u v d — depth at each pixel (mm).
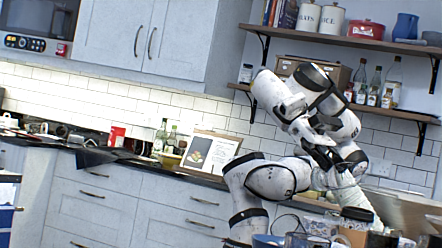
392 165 4075
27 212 4506
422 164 4005
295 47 4390
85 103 5016
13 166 4464
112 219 4429
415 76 4067
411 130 4045
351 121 2473
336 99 2356
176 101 4706
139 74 4441
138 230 4335
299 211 3910
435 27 4040
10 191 2793
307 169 2503
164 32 4369
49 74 5170
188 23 4302
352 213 2054
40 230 4627
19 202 4436
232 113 4527
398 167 4060
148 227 4317
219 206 4117
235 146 4294
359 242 2056
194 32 4280
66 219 4568
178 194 4236
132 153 4809
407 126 4056
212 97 4596
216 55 4288
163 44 4366
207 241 4142
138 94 4835
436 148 3979
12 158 4472
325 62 4093
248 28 4286
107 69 4546
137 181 4363
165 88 4749
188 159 4355
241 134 4490
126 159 4420
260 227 2386
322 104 2418
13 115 5272
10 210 2718
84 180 4531
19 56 4861
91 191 4502
